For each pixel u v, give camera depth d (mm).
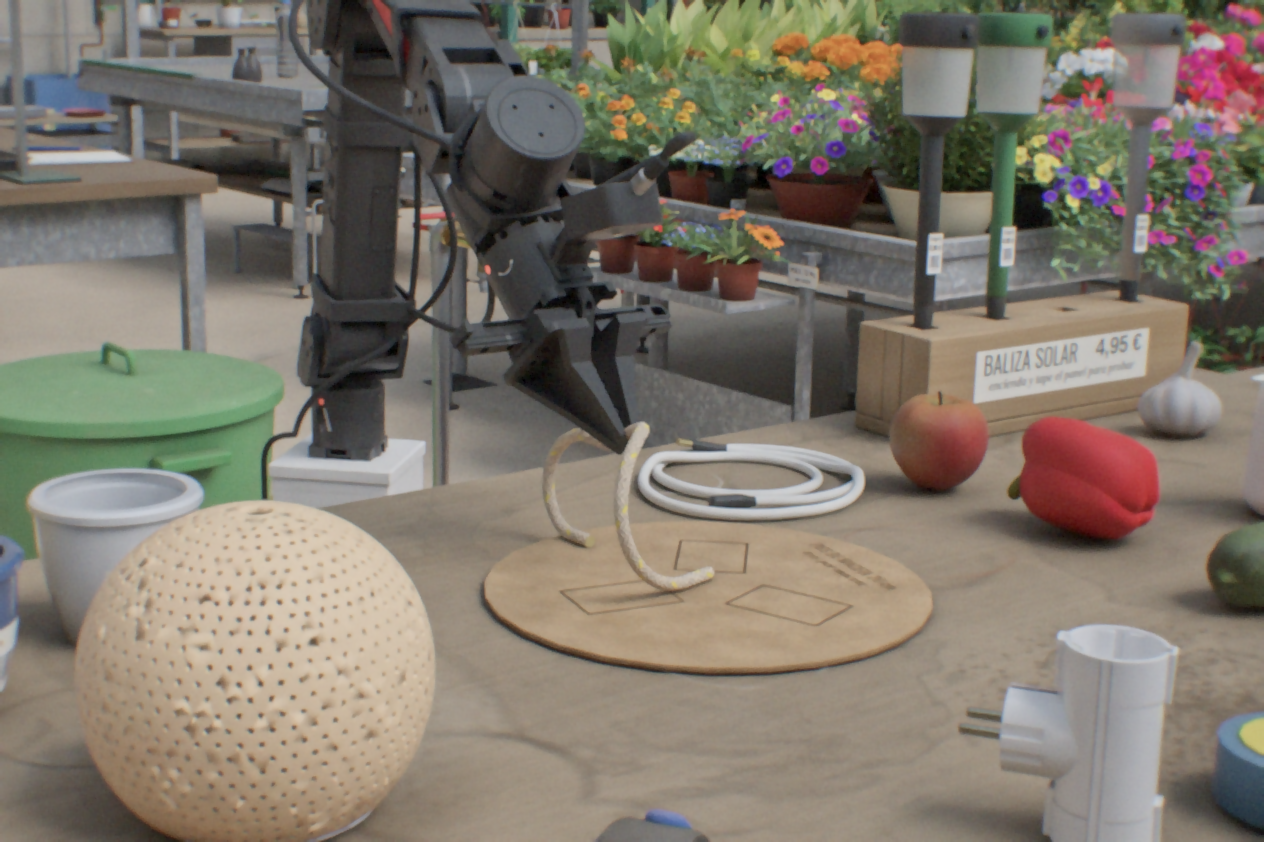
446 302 2882
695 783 849
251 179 7435
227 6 9857
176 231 3548
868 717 927
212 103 6884
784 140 4375
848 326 5206
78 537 965
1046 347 1497
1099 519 1187
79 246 3436
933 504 1294
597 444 1149
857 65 5248
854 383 5235
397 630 771
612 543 1175
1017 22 1447
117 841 782
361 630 755
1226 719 934
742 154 4279
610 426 1126
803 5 6023
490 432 4925
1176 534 1237
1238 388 1672
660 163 1085
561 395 1150
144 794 754
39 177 3353
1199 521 1267
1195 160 4278
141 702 738
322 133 6415
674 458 1367
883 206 4700
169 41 9557
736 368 5757
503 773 855
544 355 1134
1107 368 1545
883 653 1013
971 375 1454
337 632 748
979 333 1451
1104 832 778
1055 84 5359
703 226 4385
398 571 798
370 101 1434
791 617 1050
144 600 750
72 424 2642
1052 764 784
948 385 1442
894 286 3901
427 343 6029
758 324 6458
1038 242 4085
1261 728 838
